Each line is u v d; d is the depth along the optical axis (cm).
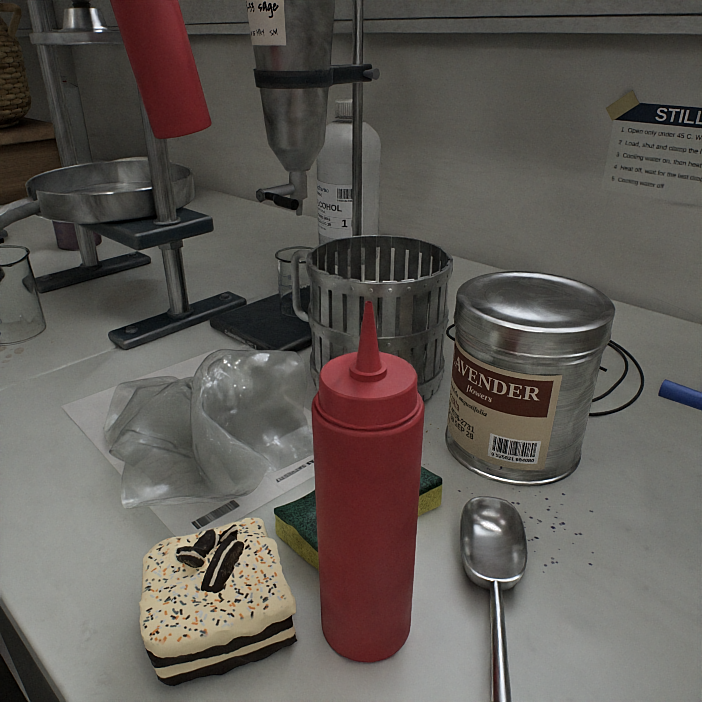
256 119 118.4
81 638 34.6
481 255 92.7
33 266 90.2
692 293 73.1
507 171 84.8
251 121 119.7
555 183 80.5
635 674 32.5
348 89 99.7
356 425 26.1
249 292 80.7
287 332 67.0
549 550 40.4
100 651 33.8
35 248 97.9
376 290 49.2
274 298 75.6
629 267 77.4
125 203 65.3
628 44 68.6
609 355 64.7
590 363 42.3
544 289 46.2
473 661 33.3
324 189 85.2
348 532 28.7
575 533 41.7
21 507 44.2
